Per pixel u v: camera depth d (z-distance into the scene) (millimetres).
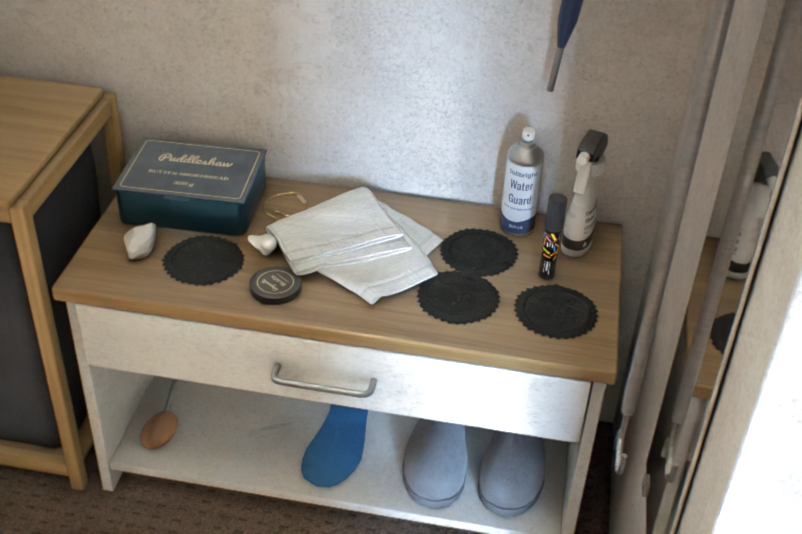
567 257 1646
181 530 1770
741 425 891
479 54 1598
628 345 1883
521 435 1767
